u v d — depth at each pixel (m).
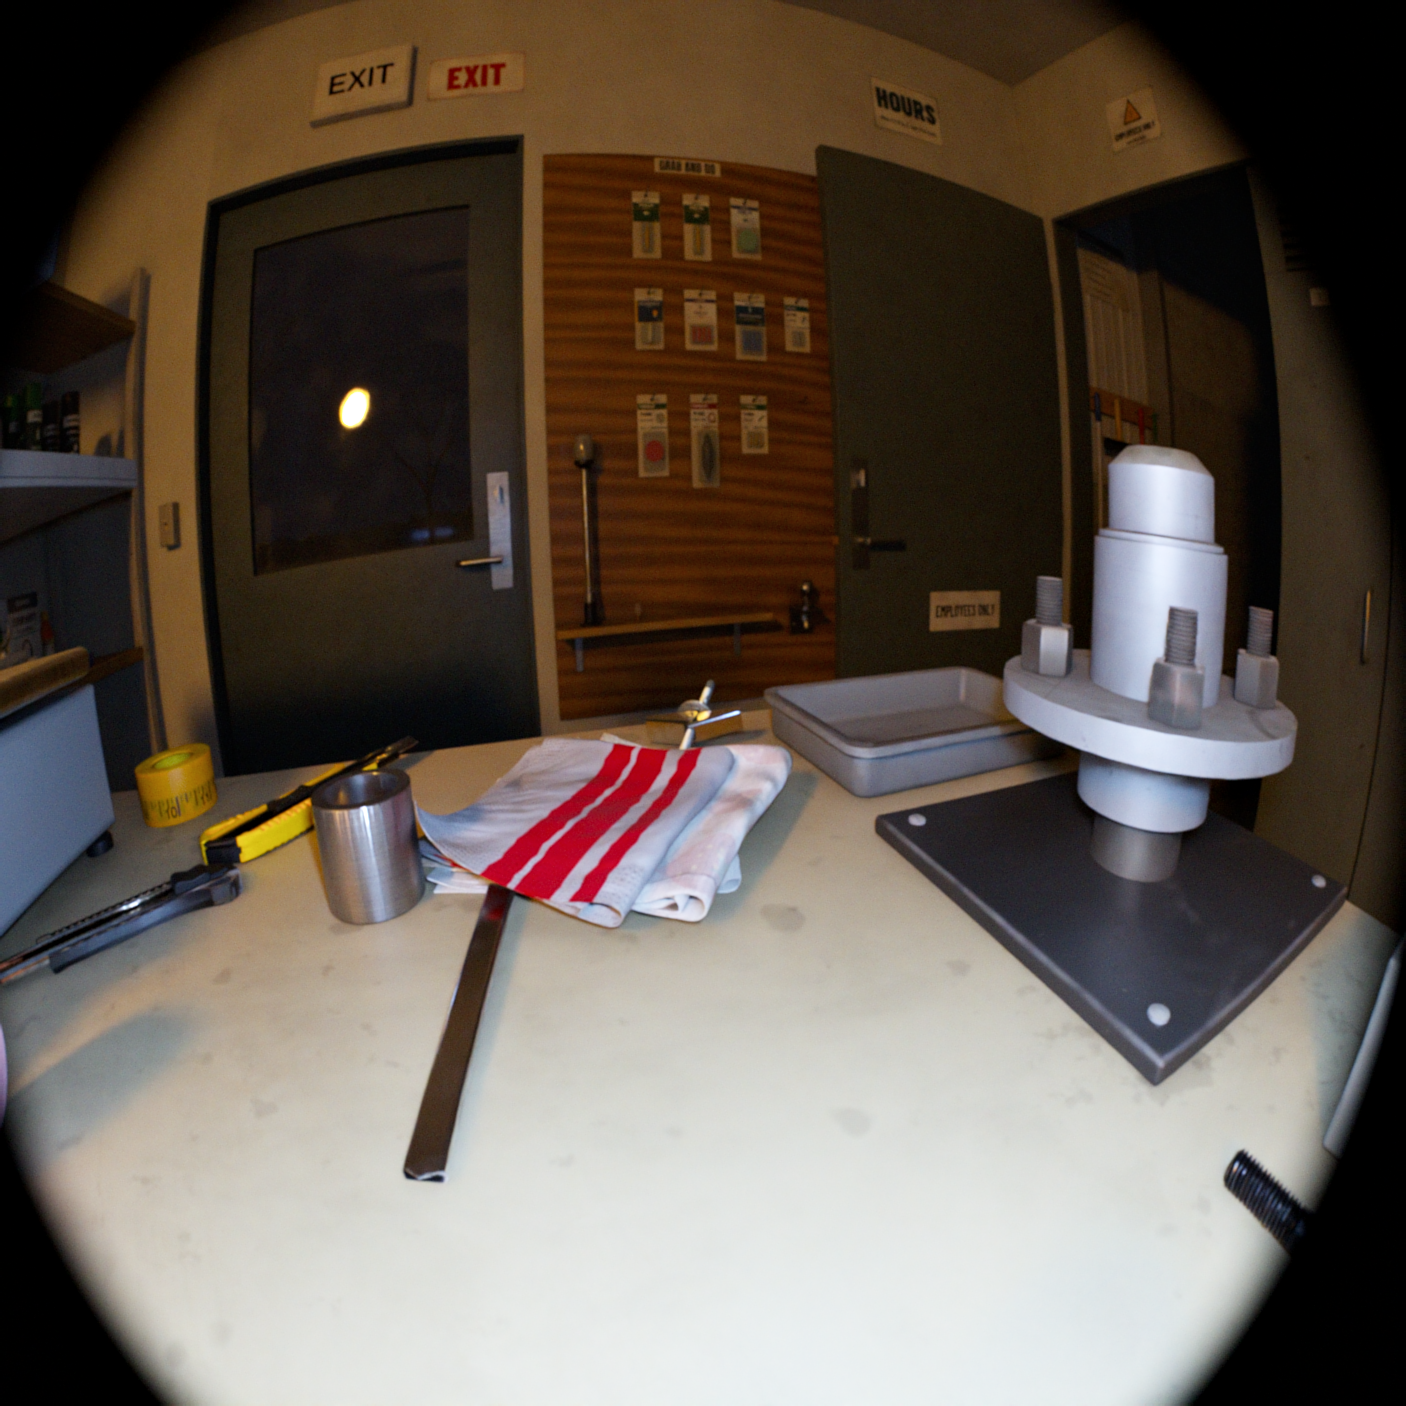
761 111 1.637
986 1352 0.091
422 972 0.221
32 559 1.225
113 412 1.343
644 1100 0.169
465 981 0.207
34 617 1.124
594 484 1.771
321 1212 0.125
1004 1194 0.125
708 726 0.421
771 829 0.319
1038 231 1.809
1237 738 0.163
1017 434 1.941
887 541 1.838
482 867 0.257
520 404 1.689
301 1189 0.130
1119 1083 0.146
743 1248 0.125
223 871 0.265
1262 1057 0.132
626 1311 0.112
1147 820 0.209
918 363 1.811
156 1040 0.168
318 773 0.418
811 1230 0.127
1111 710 0.197
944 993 0.198
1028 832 0.274
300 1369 0.087
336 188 1.462
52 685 0.229
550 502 1.752
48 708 0.236
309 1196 0.129
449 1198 0.136
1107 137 1.432
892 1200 0.131
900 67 1.681
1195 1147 0.117
